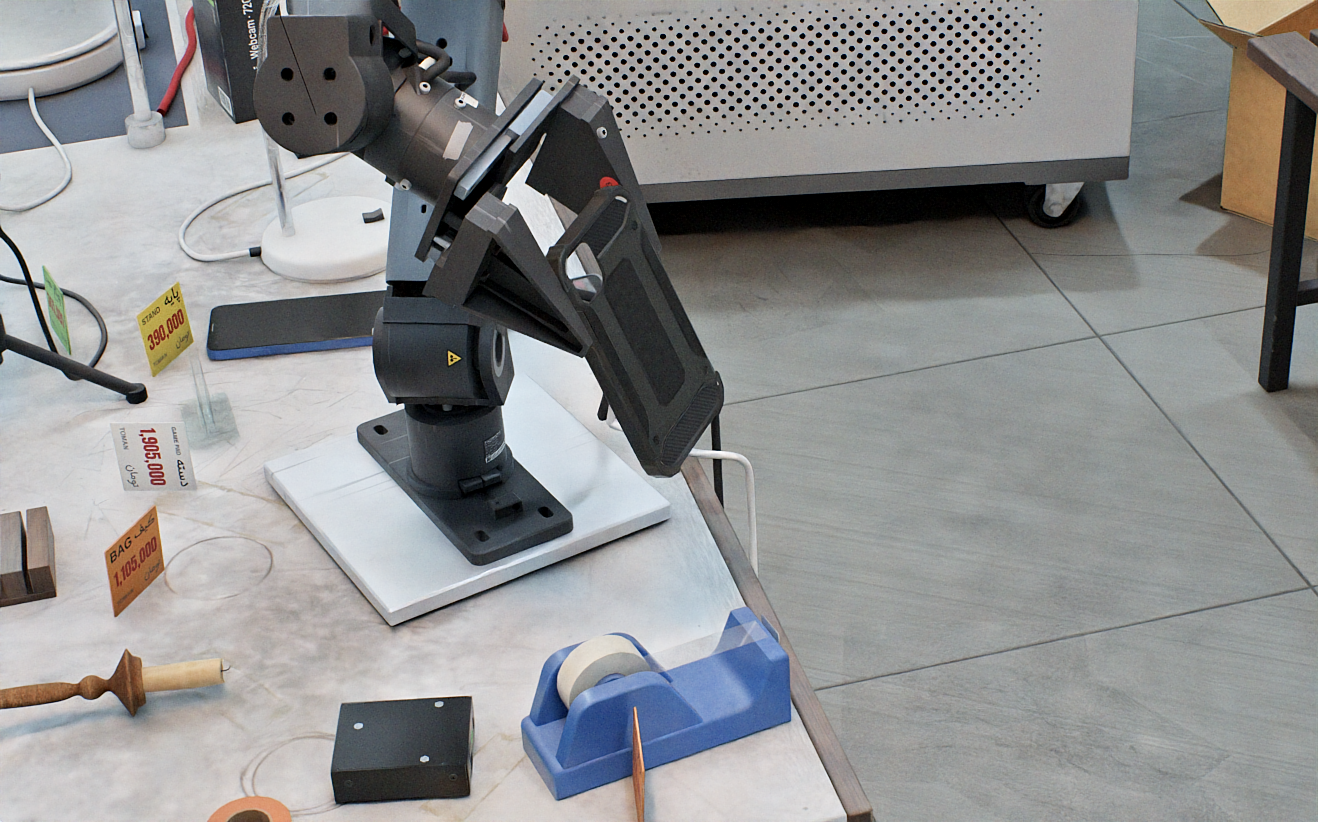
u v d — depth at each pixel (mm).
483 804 1296
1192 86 3769
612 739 1289
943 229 3391
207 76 2153
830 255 3342
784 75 3184
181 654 1429
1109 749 2392
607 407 1579
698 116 3215
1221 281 3214
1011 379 3024
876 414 2969
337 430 1643
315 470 1570
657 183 3577
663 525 1519
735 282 3289
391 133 1245
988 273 3270
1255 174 3320
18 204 1986
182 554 1522
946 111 3216
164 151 2061
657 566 1480
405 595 1441
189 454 1566
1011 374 3035
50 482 1606
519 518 1489
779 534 2754
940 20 3698
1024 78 3192
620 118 3215
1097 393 2983
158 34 2297
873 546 2722
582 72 3602
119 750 1354
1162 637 2546
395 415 1606
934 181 3273
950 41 3624
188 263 1875
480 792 1304
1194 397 2961
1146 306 3166
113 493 1589
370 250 1837
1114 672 2498
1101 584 2631
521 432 1596
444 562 1469
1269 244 3297
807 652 2558
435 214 1235
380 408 1665
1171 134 3619
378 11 1227
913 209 3451
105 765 1343
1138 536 2710
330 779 1321
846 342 3129
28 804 1317
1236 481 2794
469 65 1468
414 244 1454
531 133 1251
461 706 1329
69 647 1442
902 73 3185
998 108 3215
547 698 1310
